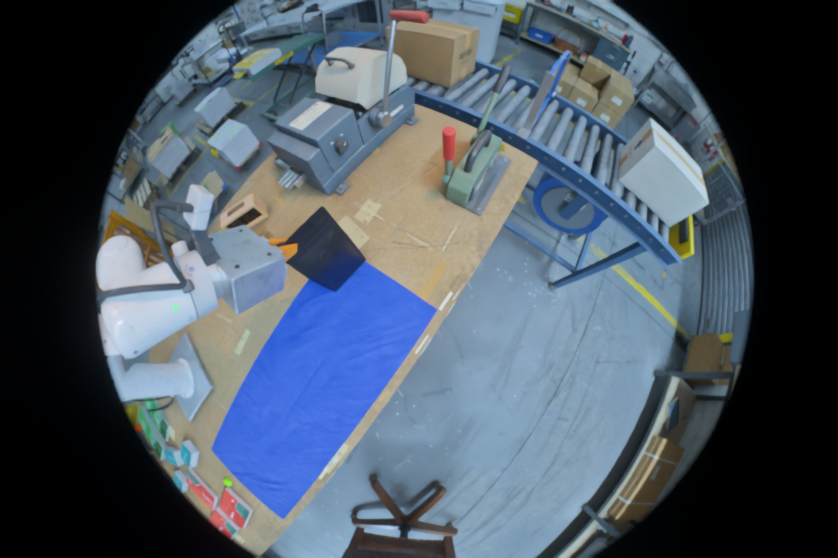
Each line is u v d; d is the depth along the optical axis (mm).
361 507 993
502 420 1176
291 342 467
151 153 1316
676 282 1406
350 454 1111
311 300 494
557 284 1299
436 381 1249
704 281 1362
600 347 1282
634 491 665
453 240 536
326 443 405
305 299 495
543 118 708
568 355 1276
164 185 1762
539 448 1110
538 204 1075
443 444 1140
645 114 2198
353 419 424
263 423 409
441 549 546
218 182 1535
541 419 1167
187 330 463
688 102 1312
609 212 662
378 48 2349
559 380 1234
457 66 670
